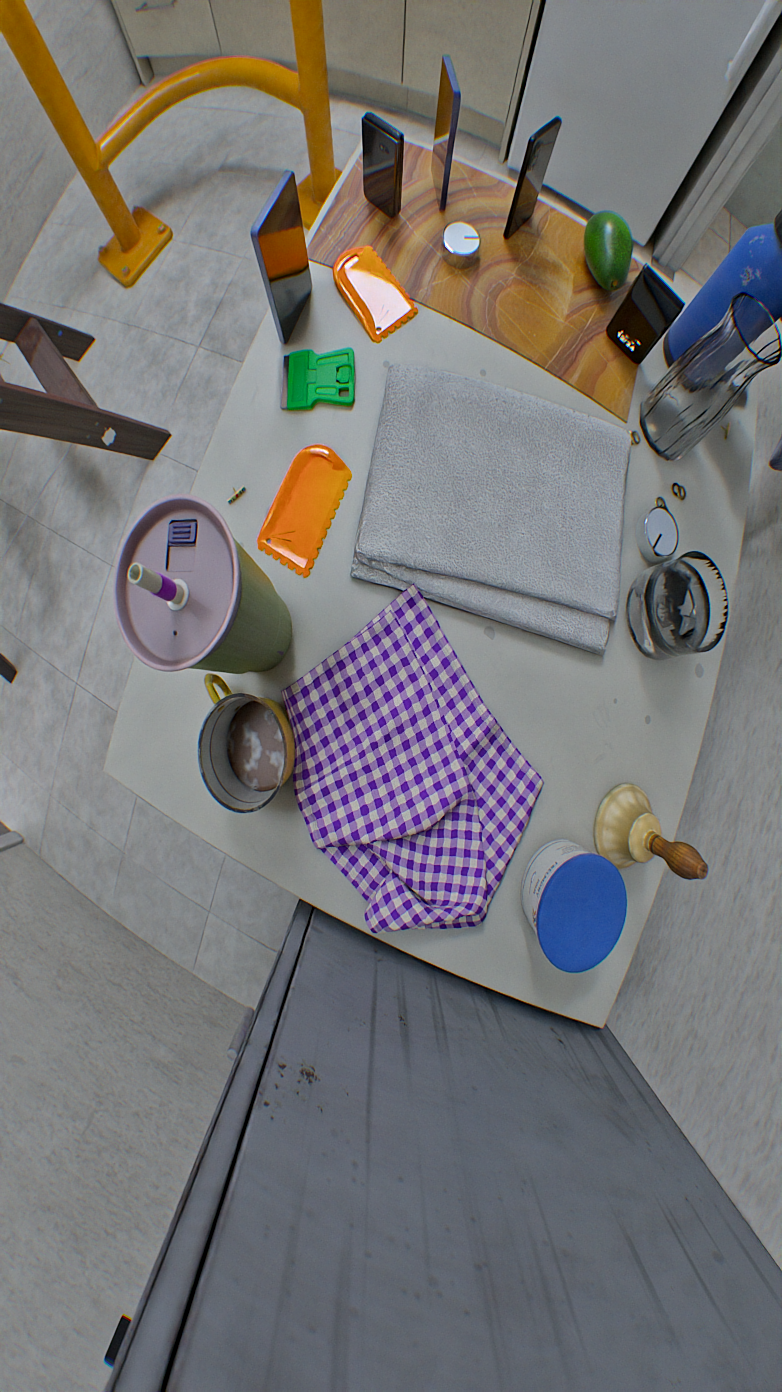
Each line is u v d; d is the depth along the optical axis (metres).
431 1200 0.215
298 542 0.506
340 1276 0.152
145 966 1.126
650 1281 0.172
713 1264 0.179
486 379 0.517
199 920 1.222
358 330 0.517
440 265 0.519
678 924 0.490
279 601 0.448
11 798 1.219
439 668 0.507
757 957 0.350
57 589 1.239
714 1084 0.333
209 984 1.217
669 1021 0.437
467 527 0.491
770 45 0.500
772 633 0.468
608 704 0.510
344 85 1.256
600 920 0.423
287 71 0.886
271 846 0.500
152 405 1.257
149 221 1.241
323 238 0.518
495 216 0.523
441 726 0.497
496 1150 0.272
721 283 0.379
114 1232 0.473
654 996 0.480
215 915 1.225
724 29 0.508
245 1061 0.264
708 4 0.480
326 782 0.484
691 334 0.456
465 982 0.517
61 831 1.220
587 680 0.510
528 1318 0.148
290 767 0.465
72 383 0.974
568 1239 0.204
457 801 0.483
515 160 1.220
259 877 1.228
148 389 1.258
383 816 0.484
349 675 0.493
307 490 0.508
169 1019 1.007
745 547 0.562
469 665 0.508
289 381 0.507
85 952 1.021
